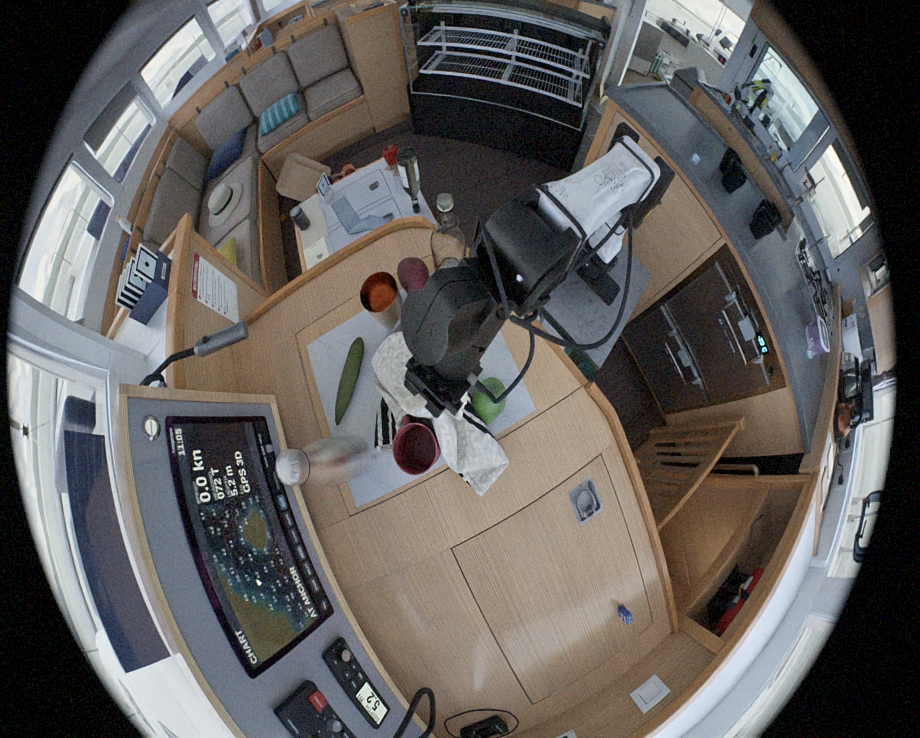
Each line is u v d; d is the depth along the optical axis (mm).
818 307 392
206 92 992
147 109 603
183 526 224
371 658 386
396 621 462
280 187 1328
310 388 580
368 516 517
